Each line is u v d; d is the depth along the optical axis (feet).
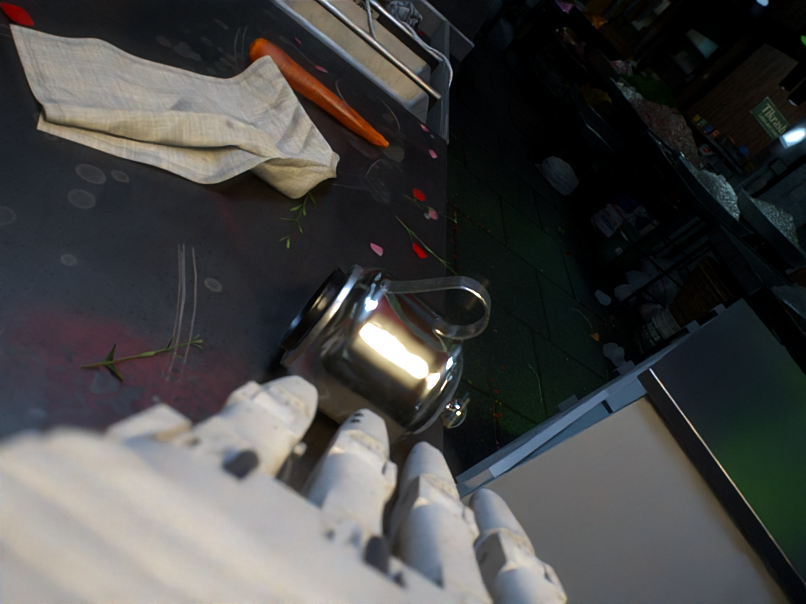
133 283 0.927
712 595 1.965
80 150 1.029
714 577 1.957
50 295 0.815
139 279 0.940
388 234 1.612
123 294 0.901
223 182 1.256
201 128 1.194
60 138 1.014
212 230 1.135
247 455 0.210
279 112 1.481
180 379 0.875
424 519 0.314
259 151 1.291
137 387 0.819
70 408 0.736
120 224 0.985
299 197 1.389
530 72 24.190
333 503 0.239
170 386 0.856
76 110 1.018
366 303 0.864
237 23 1.826
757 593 1.869
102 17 1.339
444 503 0.358
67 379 0.755
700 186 12.342
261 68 1.502
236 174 1.204
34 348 0.752
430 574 0.246
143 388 0.824
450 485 0.395
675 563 2.042
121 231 0.977
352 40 2.757
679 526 2.023
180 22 1.579
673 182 12.766
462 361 0.957
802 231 17.652
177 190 1.139
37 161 0.947
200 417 0.858
